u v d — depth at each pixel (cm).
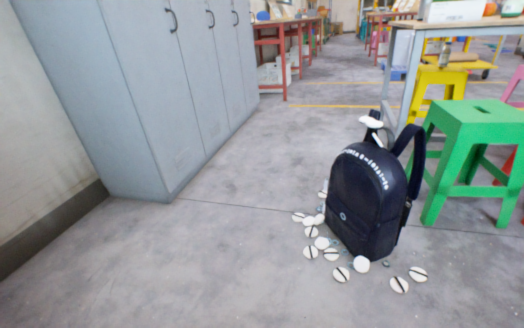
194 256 96.9
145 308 79.5
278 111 242.3
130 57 93.1
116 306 80.7
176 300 81.3
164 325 74.4
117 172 124.4
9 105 91.4
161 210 123.5
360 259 86.4
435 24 94.8
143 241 105.9
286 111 240.4
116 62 90.1
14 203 95.1
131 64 93.8
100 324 75.8
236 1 180.6
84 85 100.0
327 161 152.0
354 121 204.8
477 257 85.4
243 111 210.6
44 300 84.2
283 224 108.4
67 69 97.9
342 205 91.1
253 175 145.0
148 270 92.6
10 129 92.2
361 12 779.1
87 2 80.5
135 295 83.8
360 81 324.5
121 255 99.9
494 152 145.3
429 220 99.2
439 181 91.0
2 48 87.8
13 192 94.5
